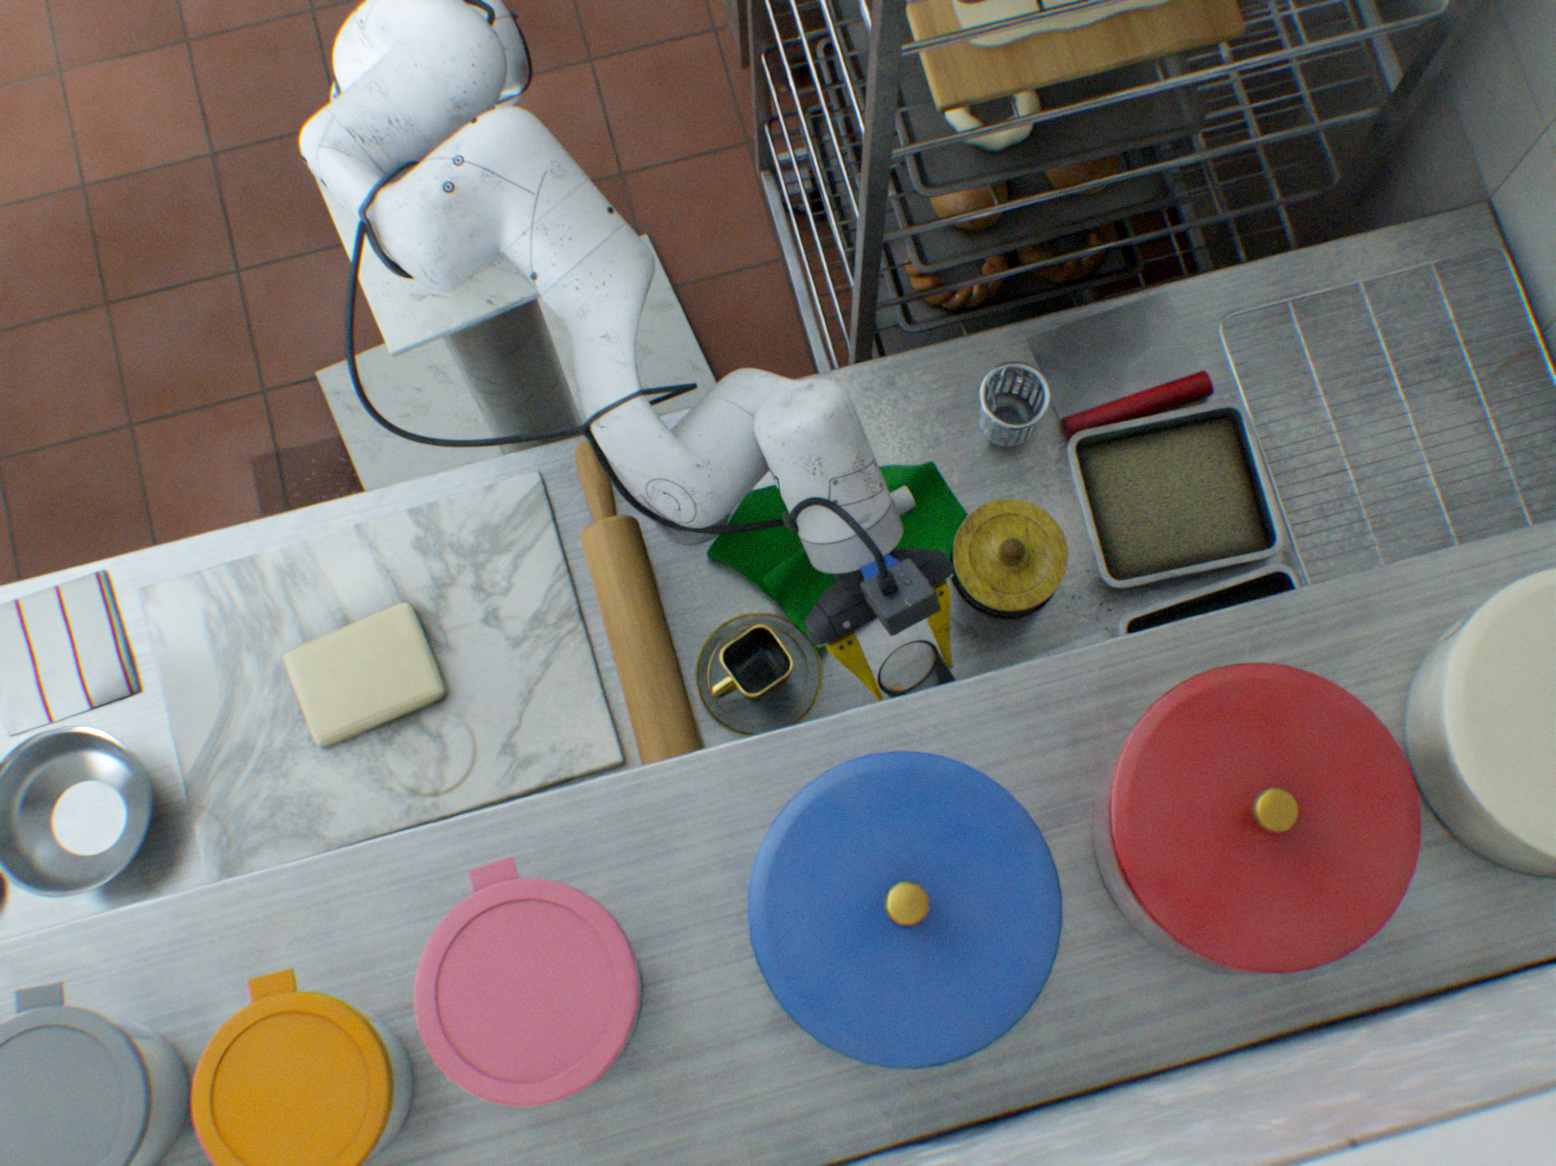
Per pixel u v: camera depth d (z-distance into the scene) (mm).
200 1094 1115
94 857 1761
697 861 1249
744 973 1231
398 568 1817
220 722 1782
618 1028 1104
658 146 2918
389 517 1829
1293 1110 788
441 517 1828
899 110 1771
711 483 1374
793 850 1161
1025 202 1964
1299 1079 916
